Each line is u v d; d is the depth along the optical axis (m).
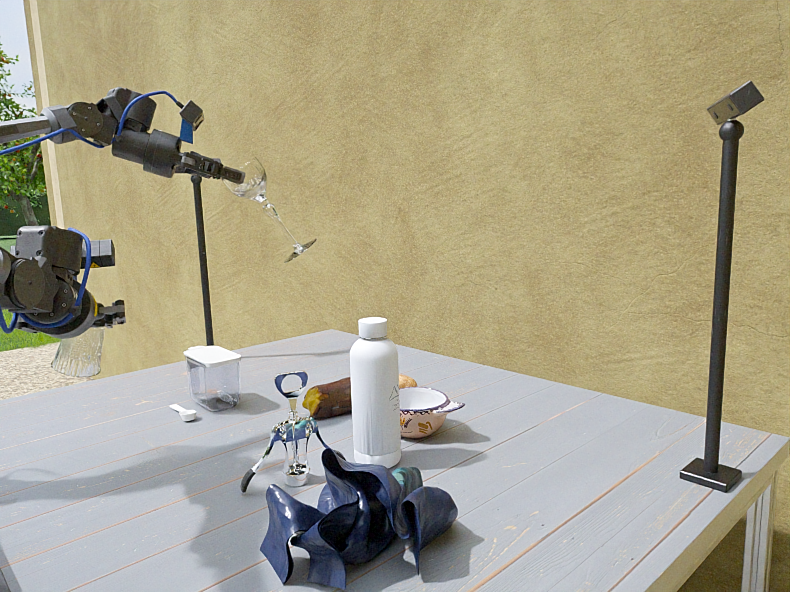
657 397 1.188
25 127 0.869
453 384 1.237
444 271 1.552
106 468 0.892
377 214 1.707
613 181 1.192
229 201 2.303
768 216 1.007
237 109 2.170
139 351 3.221
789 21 0.949
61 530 0.724
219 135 2.289
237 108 2.169
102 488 0.829
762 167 1.003
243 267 2.295
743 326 1.058
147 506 0.775
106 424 1.072
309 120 1.874
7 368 4.236
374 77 1.639
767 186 1.002
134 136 0.977
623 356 1.228
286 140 1.977
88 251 0.710
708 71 1.042
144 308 3.084
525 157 1.331
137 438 1.003
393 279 1.696
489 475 0.831
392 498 0.607
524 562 0.632
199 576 0.626
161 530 0.717
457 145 1.464
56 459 0.929
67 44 3.373
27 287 0.620
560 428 0.989
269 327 2.218
